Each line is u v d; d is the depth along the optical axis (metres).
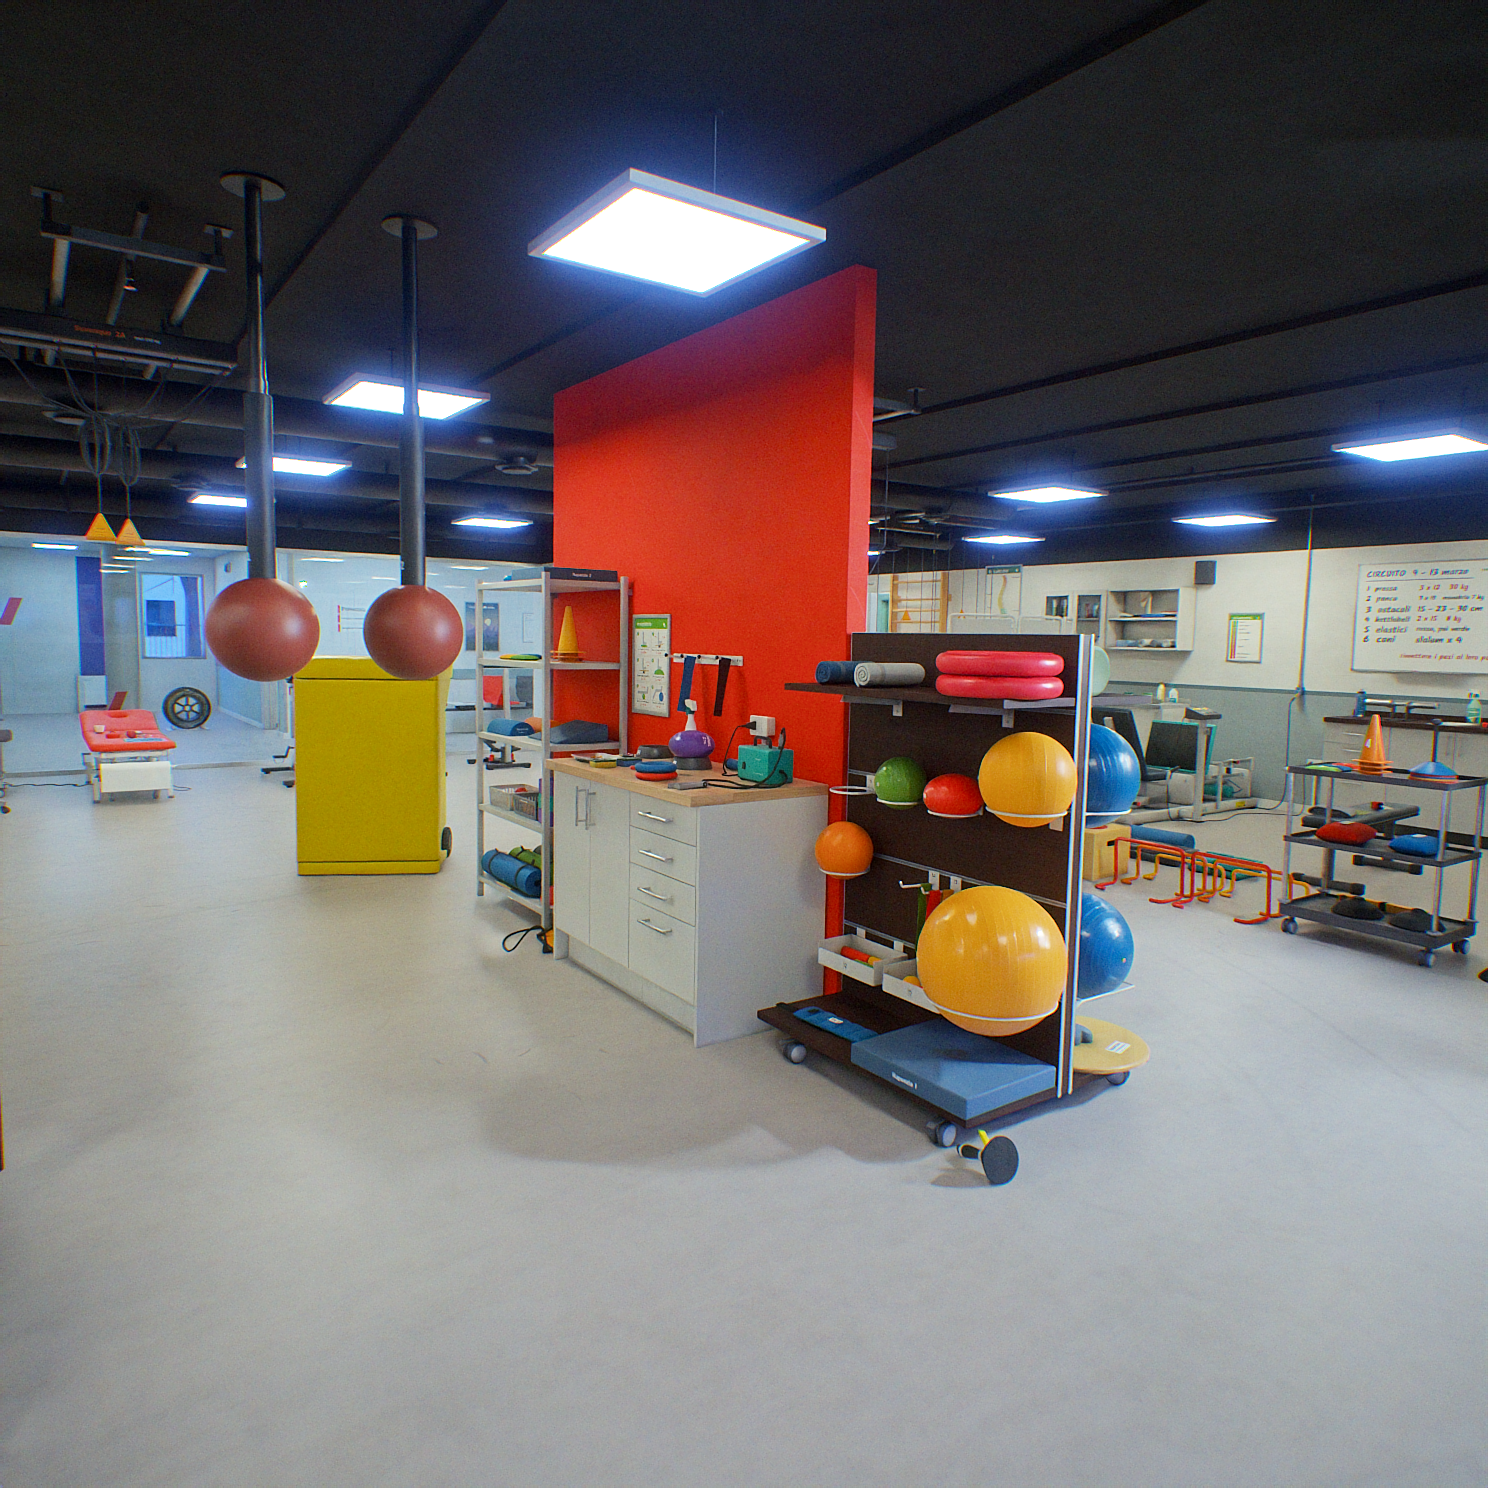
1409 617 8.384
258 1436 1.863
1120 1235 2.549
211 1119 3.061
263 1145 2.913
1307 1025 3.993
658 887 3.834
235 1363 2.047
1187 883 6.348
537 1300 2.258
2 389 4.819
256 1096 3.217
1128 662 10.541
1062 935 3.075
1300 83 2.453
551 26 2.213
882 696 3.223
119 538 4.265
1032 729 3.138
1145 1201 2.707
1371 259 3.551
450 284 3.984
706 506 4.546
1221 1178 2.831
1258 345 4.449
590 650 5.524
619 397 5.157
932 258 3.619
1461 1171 2.894
